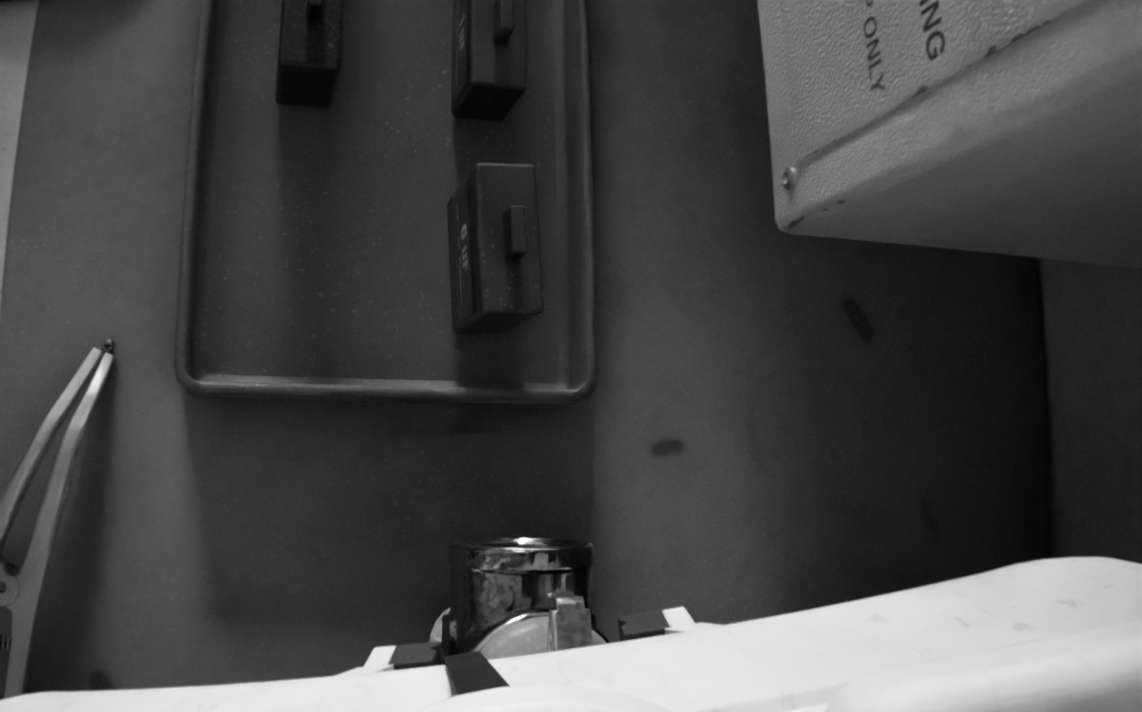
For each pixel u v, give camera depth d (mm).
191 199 233
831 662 122
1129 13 126
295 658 240
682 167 291
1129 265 265
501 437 263
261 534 243
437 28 273
